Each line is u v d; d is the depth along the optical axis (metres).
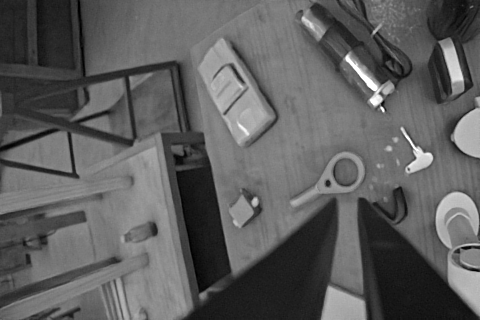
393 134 0.396
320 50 0.457
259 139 0.550
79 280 0.579
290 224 0.522
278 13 0.499
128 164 0.771
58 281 0.708
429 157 0.361
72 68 2.583
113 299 0.918
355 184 0.430
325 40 0.395
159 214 0.697
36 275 4.810
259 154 0.553
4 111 0.840
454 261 0.242
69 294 0.552
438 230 0.357
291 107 0.501
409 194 0.387
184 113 1.604
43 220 1.662
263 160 0.548
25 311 0.471
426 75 0.357
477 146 0.285
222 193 0.622
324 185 0.464
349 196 0.448
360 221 0.061
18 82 2.158
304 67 0.478
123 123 1.976
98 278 0.617
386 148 0.404
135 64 2.010
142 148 0.721
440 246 0.361
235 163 0.592
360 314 0.431
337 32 0.383
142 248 0.764
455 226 0.308
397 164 0.395
